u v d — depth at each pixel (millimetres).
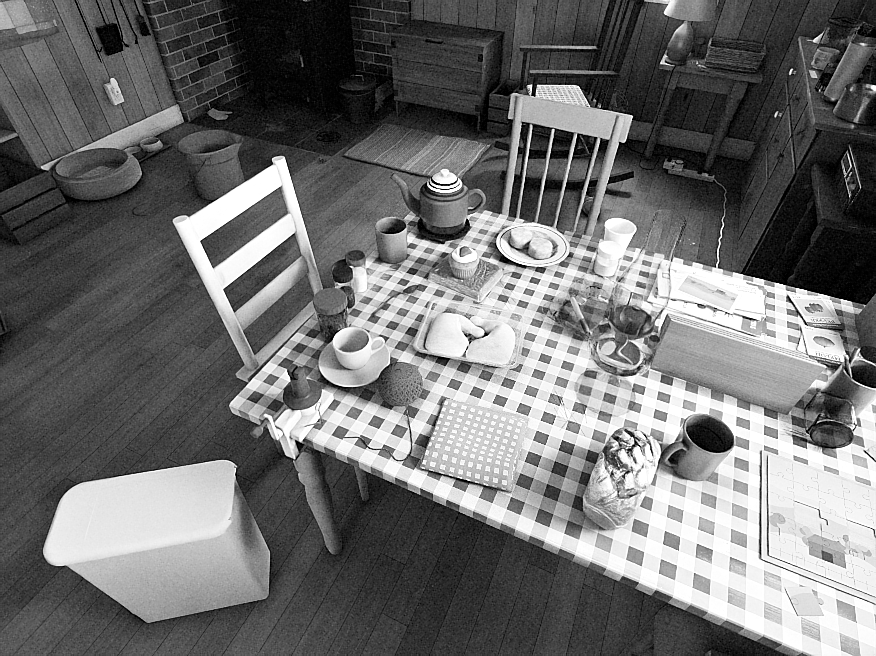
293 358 1102
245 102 4038
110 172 2922
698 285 1268
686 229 2844
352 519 1621
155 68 3446
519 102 1731
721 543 828
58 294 2370
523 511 862
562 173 3289
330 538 1457
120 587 1220
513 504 871
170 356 2105
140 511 1127
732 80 2983
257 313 1444
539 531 838
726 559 810
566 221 2884
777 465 926
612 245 1288
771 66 3082
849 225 1582
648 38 3251
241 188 1290
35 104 2865
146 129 3508
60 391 1967
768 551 816
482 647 1373
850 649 723
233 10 3817
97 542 1076
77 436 1824
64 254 2590
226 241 2693
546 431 978
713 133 3441
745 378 1004
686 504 876
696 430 924
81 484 1171
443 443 930
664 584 782
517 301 1247
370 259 1359
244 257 1353
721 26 3060
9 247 2625
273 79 3652
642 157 3470
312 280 1623
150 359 2092
